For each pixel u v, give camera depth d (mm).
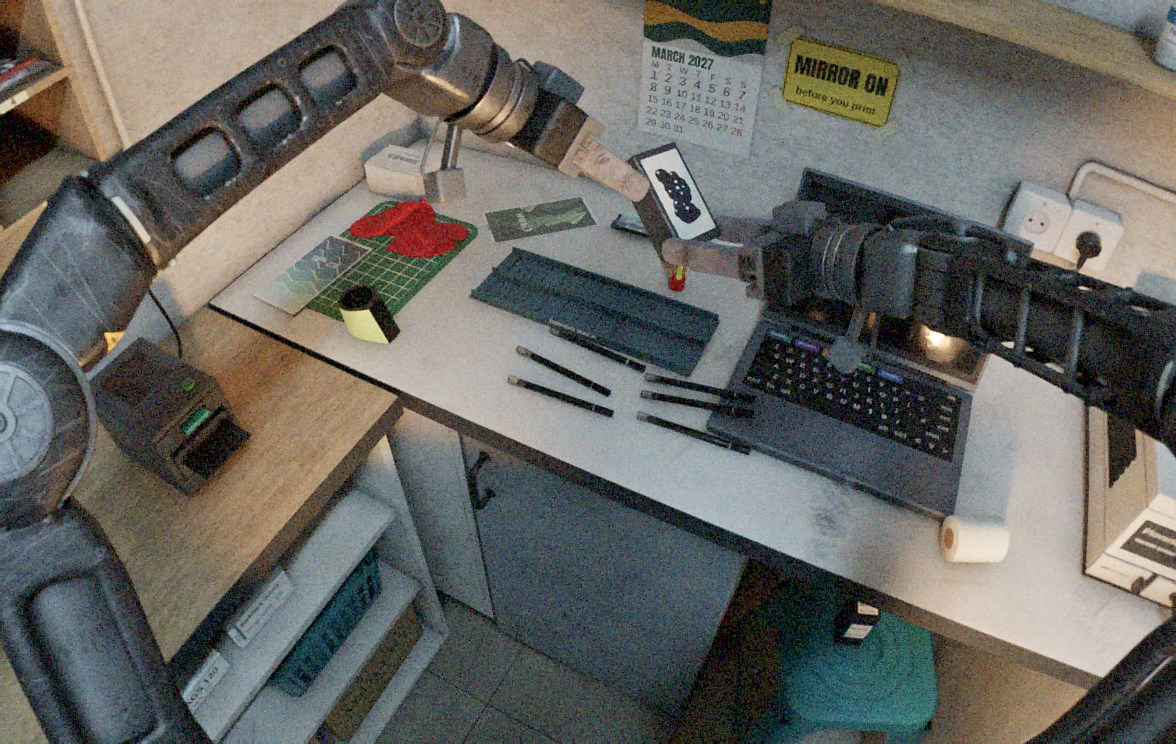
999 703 1081
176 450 808
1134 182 827
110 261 312
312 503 863
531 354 1007
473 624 1674
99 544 299
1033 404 947
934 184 1015
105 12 759
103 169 313
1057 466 870
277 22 1021
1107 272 944
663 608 1116
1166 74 618
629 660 1328
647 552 1023
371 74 415
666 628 1160
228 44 957
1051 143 876
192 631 726
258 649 994
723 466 884
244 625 973
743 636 1459
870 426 900
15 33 564
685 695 1321
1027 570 766
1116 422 802
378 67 418
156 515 829
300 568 1092
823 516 831
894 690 1114
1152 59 649
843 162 1071
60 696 278
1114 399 331
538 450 904
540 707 1533
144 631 309
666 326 1035
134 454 864
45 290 292
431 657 1515
